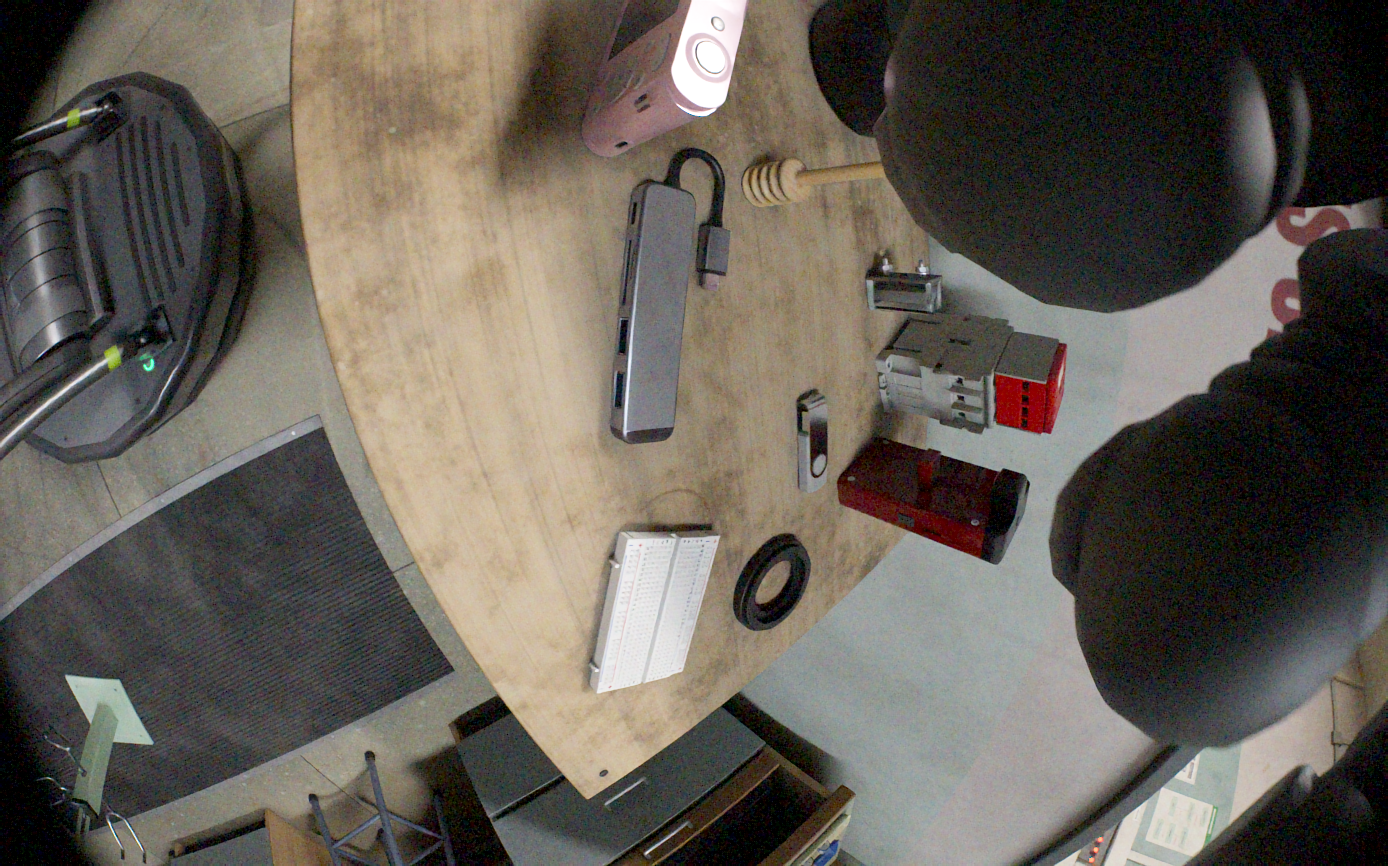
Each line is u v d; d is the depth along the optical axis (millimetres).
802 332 241
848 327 269
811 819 638
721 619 254
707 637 250
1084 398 273
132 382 234
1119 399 251
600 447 177
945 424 288
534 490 162
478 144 116
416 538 134
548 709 186
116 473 309
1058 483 310
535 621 173
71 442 158
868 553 365
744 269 204
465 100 107
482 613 156
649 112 111
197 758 386
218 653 475
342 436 648
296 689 606
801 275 230
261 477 544
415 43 88
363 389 113
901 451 304
